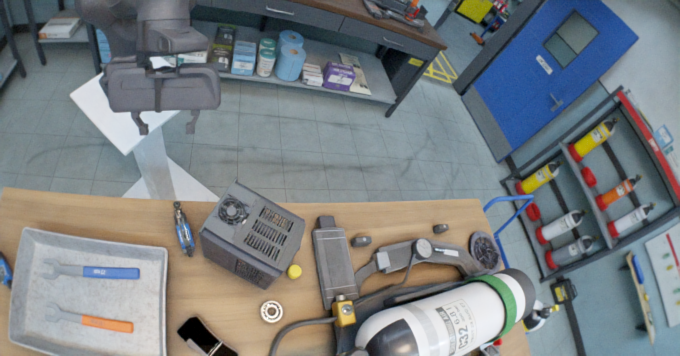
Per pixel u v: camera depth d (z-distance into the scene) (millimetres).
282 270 426
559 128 2517
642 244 1586
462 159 2726
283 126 1967
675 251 1253
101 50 1257
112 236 447
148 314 405
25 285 275
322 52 2360
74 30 1263
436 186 2316
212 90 403
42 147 1040
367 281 657
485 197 2553
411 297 586
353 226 731
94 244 394
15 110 994
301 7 1439
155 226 508
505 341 708
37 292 291
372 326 458
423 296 659
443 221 883
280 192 1671
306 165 1866
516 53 2726
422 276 730
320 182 1839
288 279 581
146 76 347
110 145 1300
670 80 1355
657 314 1273
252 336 479
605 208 1845
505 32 2835
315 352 510
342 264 630
